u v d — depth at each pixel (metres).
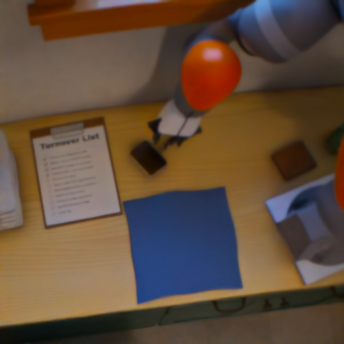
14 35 1.036
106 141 1.374
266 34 0.829
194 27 1.071
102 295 1.328
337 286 1.470
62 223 1.354
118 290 1.327
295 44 0.824
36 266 1.348
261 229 1.322
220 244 1.320
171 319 1.866
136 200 1.347
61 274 1.341
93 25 1.012
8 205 1.225
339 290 1.650
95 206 1.353
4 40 1.048
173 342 2.206
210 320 2.208
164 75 1.262
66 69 1.190
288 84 1.348
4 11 0.954
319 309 2.182
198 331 2.205
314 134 1.345
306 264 1.293
